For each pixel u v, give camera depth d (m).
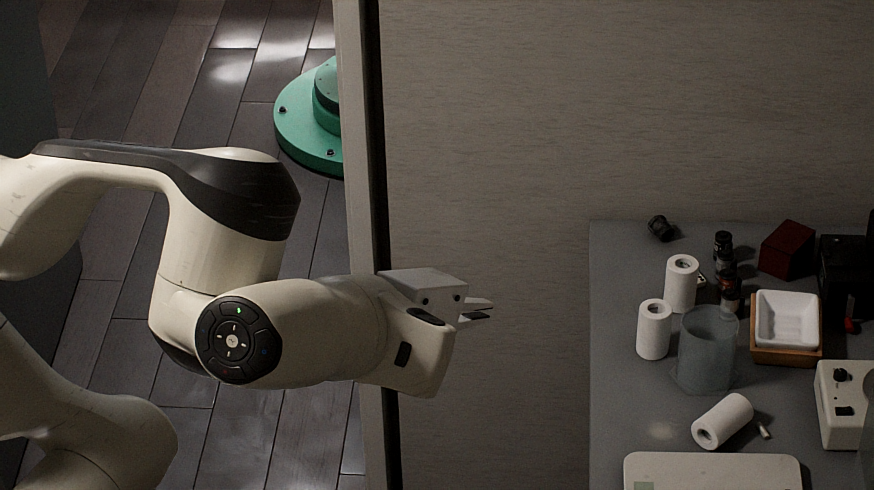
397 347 1.304
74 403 1.633
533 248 2.489
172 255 1.279
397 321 1.302
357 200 2.455
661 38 2.240
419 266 2.527
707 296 2.267
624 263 2.331
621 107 2.317
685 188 2.398
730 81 2.275
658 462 1.982
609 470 1.999
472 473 2.809
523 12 2.231
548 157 2.381
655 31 2.234
